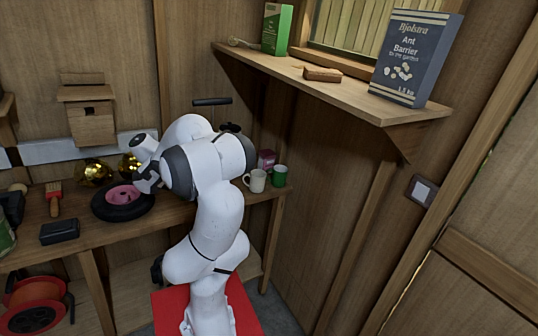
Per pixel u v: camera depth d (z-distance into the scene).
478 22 0.678
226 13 1.297
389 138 0.716
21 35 0.979
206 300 0.812
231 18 1.320
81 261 1.009
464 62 0.717
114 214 1.034
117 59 1.165
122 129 1.318
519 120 0.645
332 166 1.206
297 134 1.383
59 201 1.123
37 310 1.192
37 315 1.204
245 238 0.805
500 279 0.717
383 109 0.636
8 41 0.970
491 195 0.718
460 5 0.672
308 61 1.116
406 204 0.930
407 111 0.645
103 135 1.112
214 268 0.747
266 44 1.156
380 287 1.089
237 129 1.422
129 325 1.376
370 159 1.025
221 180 0.582
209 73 1.399
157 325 0.919
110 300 1.473
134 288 1.548
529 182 0.648
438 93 0.784
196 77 1.376
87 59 1.112
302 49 1.145
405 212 0.938
